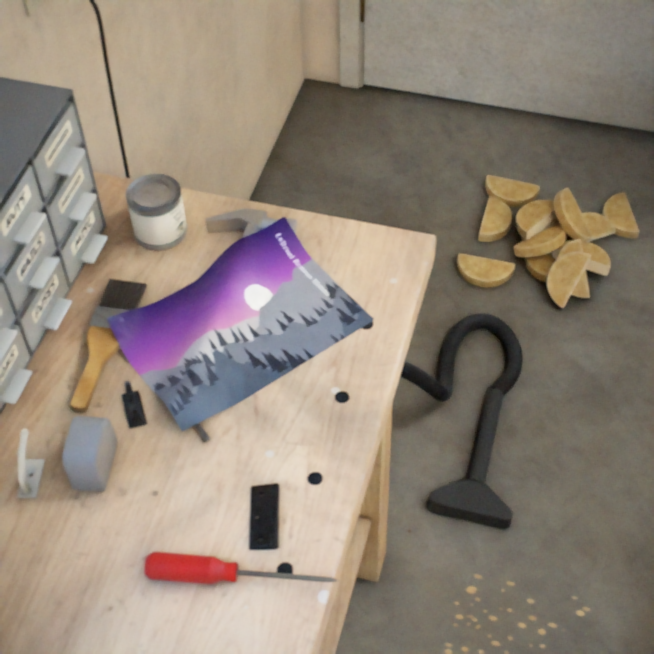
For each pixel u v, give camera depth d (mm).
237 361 1395
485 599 2138
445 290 2639
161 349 1414
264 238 1514
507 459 2338
